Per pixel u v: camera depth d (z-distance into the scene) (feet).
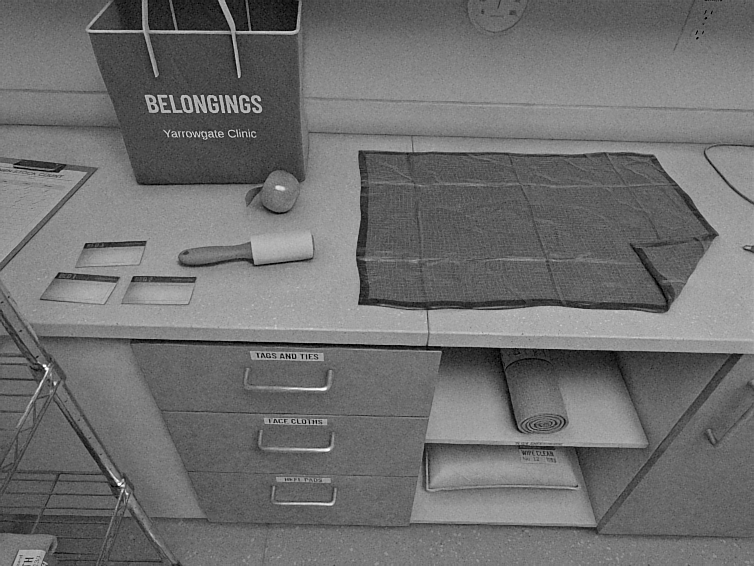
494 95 3.958
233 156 3.426
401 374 3.015
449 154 3.922
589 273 3.045
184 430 3.460
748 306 2.893
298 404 3.237
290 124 3.287
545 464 4.617
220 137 3.328
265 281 2.942
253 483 3.968
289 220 3.334
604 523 4.421
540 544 4.828
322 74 3.865
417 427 3.401
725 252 3.213
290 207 3.315
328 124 4.064
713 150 4.073
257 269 3.009
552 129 4.070
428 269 3.037
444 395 4.003
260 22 3.399
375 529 4.887
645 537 4.894
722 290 2.977
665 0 3.499
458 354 4.283
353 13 3.577
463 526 4.925
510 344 2.765
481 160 3.875
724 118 3.992
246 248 2.954
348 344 2.891
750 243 3.280
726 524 4.373
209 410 3.294
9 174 3.597
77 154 3.819
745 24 3.595
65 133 4.024
